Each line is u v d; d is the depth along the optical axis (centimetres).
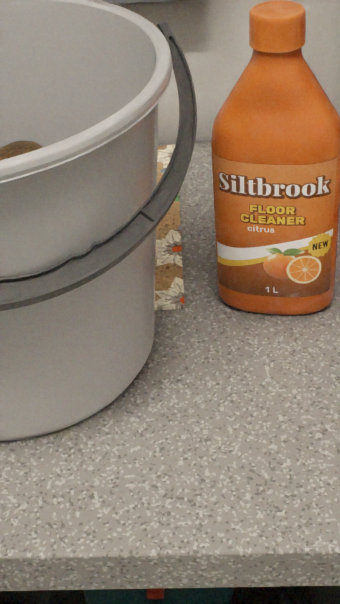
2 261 48.9
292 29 56.8
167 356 67.6
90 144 45.9
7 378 55.8
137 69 60.1
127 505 55.9
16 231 47.8
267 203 63.8
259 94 59.5
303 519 54.1
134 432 61.2
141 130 51.3
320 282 68.2
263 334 68.9
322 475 56.8
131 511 55.5
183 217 84.1
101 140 46.4
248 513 54.7
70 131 69.0
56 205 48.0
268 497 55.7
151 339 66.1
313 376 64.6
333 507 54.7
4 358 54.5
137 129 50.7
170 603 107.5
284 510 54.7
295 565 53.1
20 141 67.3
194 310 72.0
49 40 65.2
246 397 63.2
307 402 62.4
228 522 54.3
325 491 55.7
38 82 67.5
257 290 69.1
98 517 55.3
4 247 48.2
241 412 62.0
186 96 56.7
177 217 83.4
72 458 59.6
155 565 53.5
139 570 53.9
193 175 90.7
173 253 78.4
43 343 54.6
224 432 60.6
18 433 60.1
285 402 62.5
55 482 57.9
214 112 94.9
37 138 70.3
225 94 93.5
